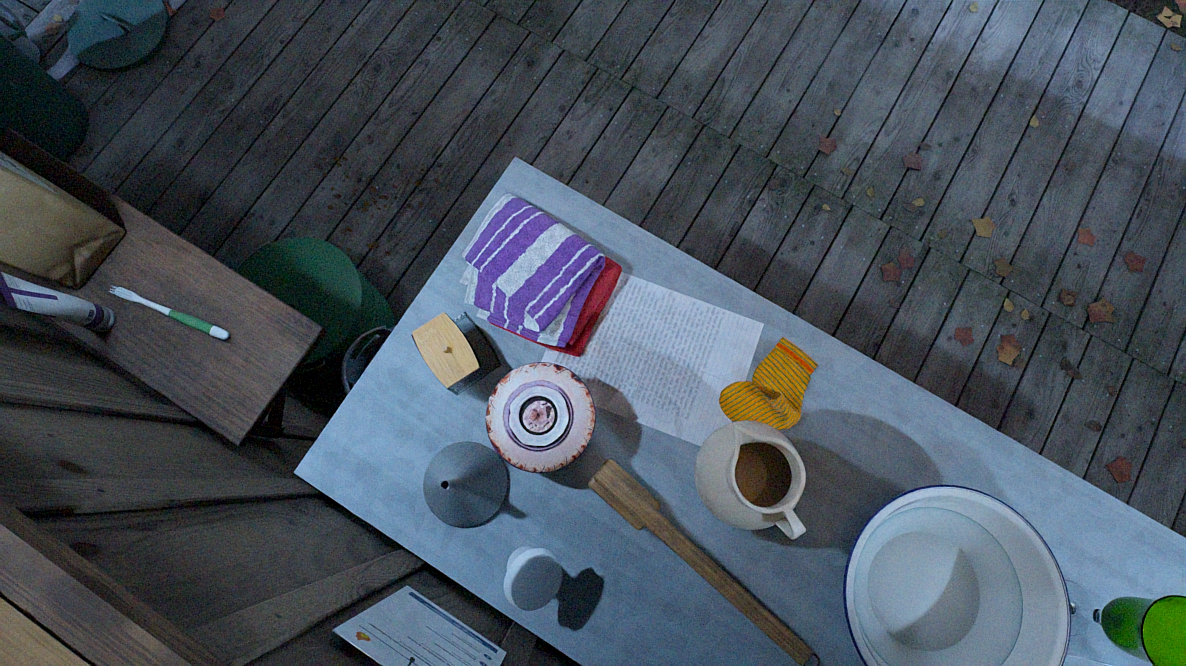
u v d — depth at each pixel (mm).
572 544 880
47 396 635
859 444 914
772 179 2042
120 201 941
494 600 863
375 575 711
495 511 882
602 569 873
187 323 888
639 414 922
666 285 968
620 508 859
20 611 347
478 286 930
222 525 617
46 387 656
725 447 794
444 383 859
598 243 983
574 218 992
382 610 622
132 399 787
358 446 909
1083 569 876
